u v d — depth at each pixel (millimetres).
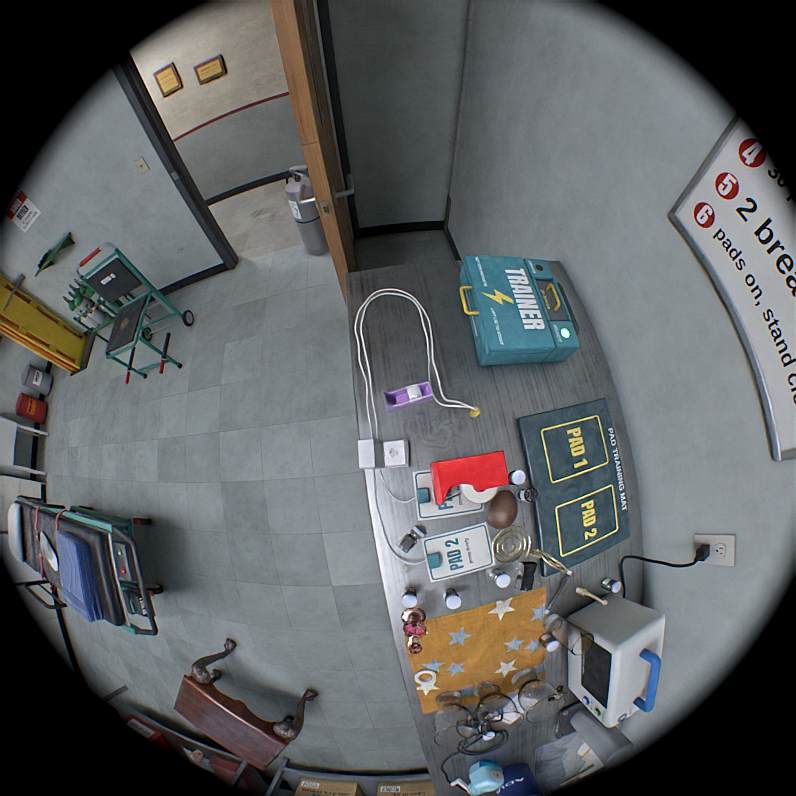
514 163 783
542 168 644
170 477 1369
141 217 1084
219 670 902
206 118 1300
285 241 1972
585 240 594
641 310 466
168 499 1320
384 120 1060
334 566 1248
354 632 1113
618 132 303
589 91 293
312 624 1121
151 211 1090
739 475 217
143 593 591
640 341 490
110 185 723
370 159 1313
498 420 582
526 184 770
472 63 645
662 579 363
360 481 1400
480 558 486
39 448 1324
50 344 1185
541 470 526
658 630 220
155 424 1483
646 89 161
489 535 505
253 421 1500
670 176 245
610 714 159
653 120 200
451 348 636
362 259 1869
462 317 663
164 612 1023
